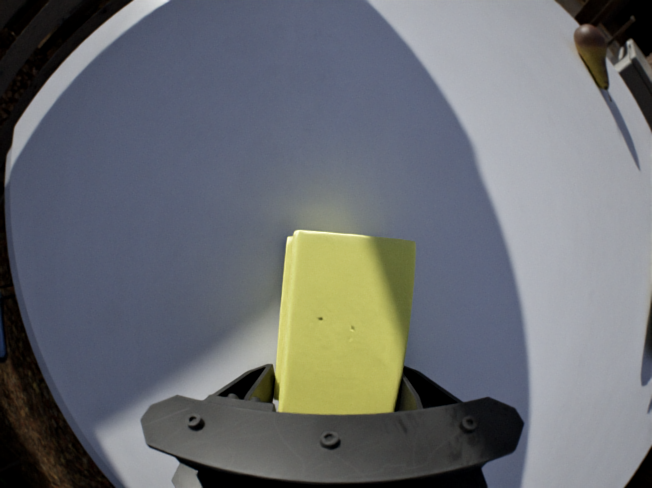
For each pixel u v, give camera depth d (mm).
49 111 191
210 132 160
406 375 112
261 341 145
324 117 155
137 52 181
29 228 173
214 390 143
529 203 139
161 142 163
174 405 60
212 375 145
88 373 151
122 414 146
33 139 189
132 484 138
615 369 109
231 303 148
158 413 56
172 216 156
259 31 169
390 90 154
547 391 122
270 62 163
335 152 152
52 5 313
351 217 148
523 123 145
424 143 149
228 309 148
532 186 140
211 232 153
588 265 129
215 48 170
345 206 149
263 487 52
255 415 59
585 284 128
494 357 132
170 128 164
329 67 159
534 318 131
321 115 155
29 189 179
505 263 137
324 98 157
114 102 175
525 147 143
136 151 165
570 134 140
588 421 107
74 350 154
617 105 134
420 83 153
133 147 166
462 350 135
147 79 173
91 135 173
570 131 140
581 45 123
